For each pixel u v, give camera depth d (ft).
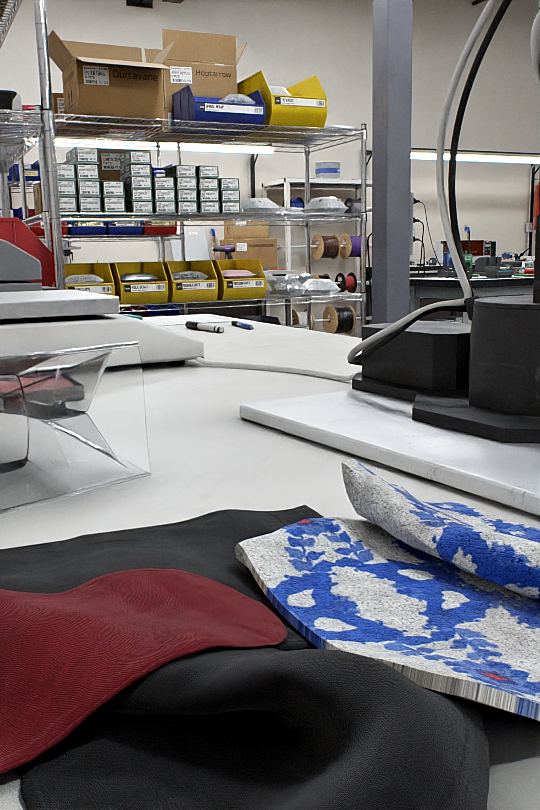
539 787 0.620
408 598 0.918
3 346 2.759
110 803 0.602
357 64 26.378
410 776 0.504
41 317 2.822
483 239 29.796
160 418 2.091
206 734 0.685
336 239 25.411
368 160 26.681
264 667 0.627
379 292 12.571
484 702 0.621
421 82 27.531
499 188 29.716
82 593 0.894
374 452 1.585
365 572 0.991
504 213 30.011
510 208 30.092
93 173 10.411
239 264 12.558
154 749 0.667
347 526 1.098
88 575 0.968
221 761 0.649
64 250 22.356
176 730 0.691
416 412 1.803
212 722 0.703
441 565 1.028
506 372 1.724
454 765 0.530
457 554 0.962
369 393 2.179
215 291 11.409
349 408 1.973
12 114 5.644
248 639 0.765
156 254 24.552
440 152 2.032
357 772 0.519
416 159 27.965
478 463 1.433
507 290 12.436
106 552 1.056
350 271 27.586
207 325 4.522
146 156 10.662
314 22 25.485
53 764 0.650
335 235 25.535
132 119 10.612
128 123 10.916
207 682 0.650
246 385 2.596
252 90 11.862
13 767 0.637
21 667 0.720
